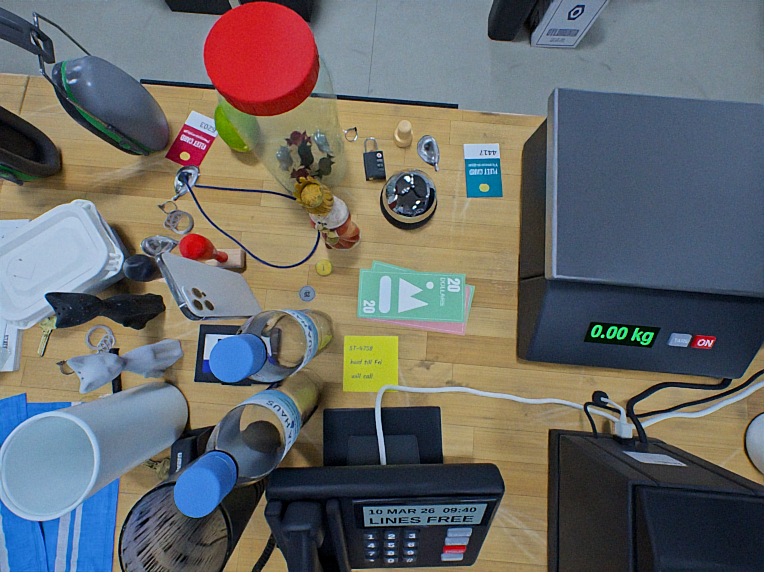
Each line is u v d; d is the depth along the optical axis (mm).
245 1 1425
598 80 1466
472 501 227
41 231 331
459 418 355
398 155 397
